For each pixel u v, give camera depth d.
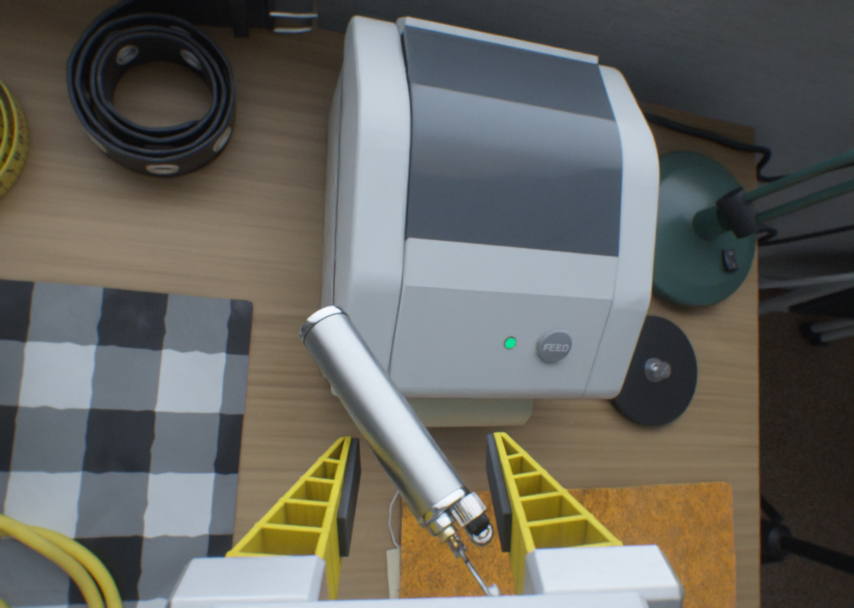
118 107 0.366
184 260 0.369
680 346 0.464
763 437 1.417
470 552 0.402
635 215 0.309
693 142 0.499
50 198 0.350
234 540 0.362
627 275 0.310
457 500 0.125
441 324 0.289
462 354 0.299
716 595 0.457
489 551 0.406
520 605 0.081
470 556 0.402
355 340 0.145
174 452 0.355
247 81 0.391
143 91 0.371
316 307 0.391
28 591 0.326
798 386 1.465
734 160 0.511
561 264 0.296
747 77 0.523
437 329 0.289
